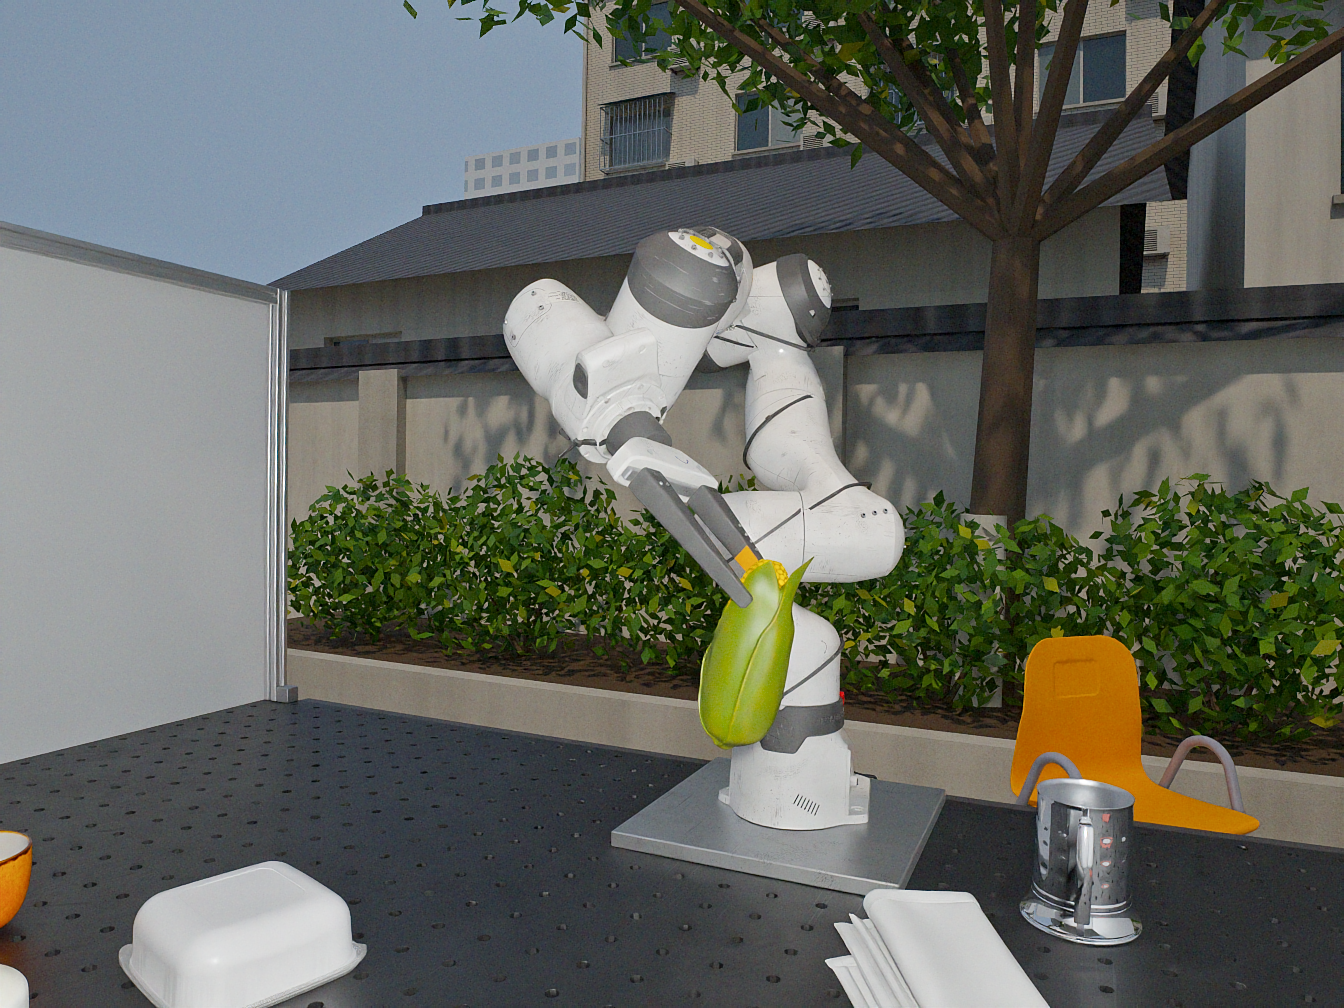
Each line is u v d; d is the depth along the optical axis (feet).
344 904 2.498
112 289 4.575
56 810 3.577
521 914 2.831
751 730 2.125
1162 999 2.371
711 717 2.143
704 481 2.523
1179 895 3.001
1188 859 3.302
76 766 4.135
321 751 4.489
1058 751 8.242
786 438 3.702
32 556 4.248
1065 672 8.276
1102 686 8.367
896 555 3.508
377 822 3.568
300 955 2.346
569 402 2.473
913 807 3.677
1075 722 8.293
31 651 4.251
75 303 4.403
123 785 3.901
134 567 4.729
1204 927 2.773
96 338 4.507
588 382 2.345
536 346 2.594
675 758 4.535
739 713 2.111
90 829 3.396
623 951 2.611
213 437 5.153
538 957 2.567
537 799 3.876
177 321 4.921
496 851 3.314
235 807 3.684
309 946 2.366
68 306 4.372
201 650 5.111
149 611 4.813
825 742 3.486
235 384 5.279
